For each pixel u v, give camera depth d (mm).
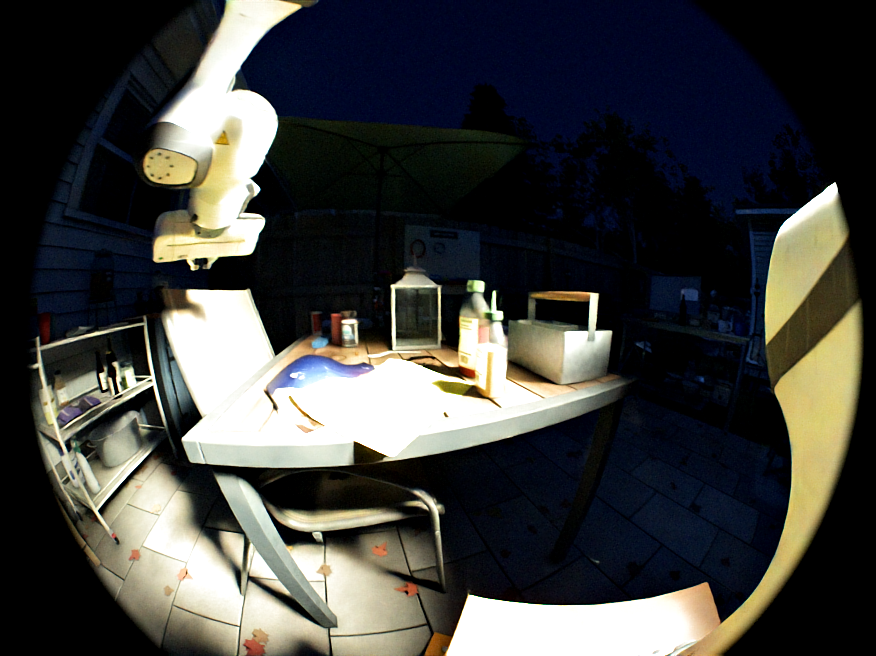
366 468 412
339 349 807
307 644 263
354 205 2715
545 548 691
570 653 88
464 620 155
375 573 599
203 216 201
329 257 2421
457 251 2826
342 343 842
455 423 338
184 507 563
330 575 552
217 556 434
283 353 720
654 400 1844
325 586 509
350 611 427
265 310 2262
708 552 348
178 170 119
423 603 495
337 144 1596
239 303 618
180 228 200
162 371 870
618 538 640
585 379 492
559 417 396
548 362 510
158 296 262
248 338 620
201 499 665
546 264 3350
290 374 405
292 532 702
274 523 717
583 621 124
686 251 11476
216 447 218
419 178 2392
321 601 359
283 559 292
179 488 650
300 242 2282
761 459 587
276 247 2196
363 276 2579
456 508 961
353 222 2440
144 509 389
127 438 480
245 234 310
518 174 9551
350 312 822
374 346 865
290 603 390
